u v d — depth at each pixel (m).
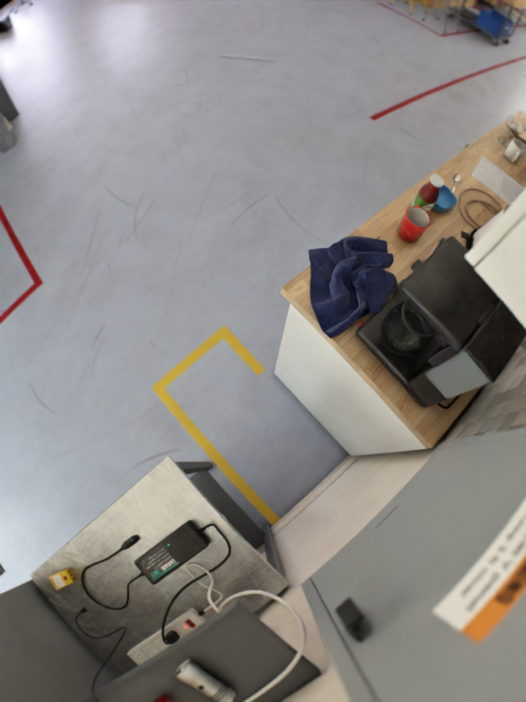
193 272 2.067
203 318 2.002
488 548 0.288
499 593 0.221
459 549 0.329
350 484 1.433
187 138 2.340
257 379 1.932
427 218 1.053
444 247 0.728
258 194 2.222
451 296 0.699
